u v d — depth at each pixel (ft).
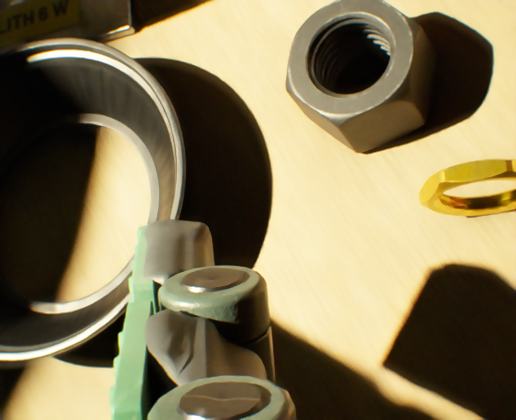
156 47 0.862
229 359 0.435
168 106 0.757
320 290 0.745
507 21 0.753
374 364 0.714
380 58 0.782
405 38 0.707
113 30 0.869
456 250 0.717
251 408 0.342
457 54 0.760
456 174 0.648
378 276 0.732
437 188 0.658
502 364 0.683
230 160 0.804
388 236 0.738
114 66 0.798
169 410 0.349
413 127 0.745
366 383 0.713
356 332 0.726
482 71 0.749
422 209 0.735
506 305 0.693
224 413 0.340
